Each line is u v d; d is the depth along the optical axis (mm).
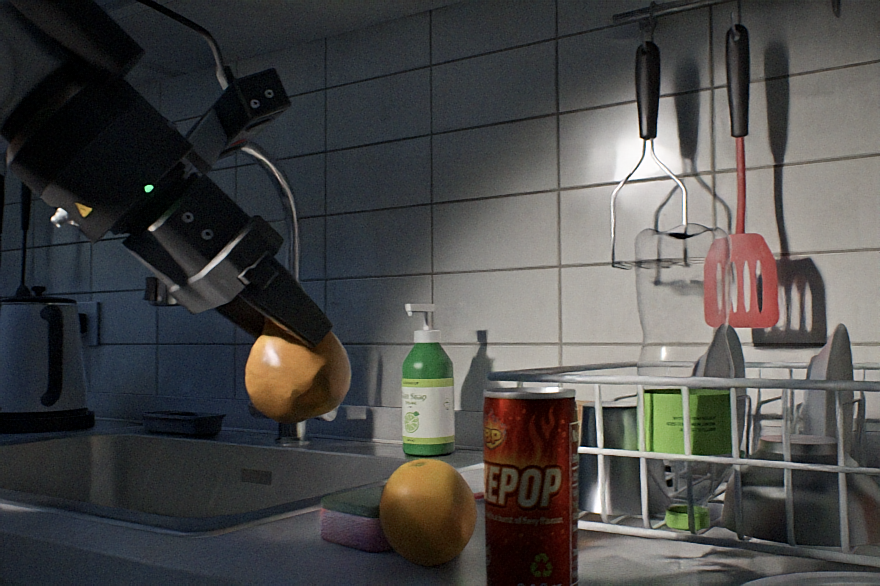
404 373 1081
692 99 1018
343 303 1305
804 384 505
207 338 1471
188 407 1466
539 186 1127
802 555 508
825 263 929
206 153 556
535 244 1126
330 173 1330
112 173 498
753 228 973
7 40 473
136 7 1183
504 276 1151
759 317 900
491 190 1167
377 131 1281
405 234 1245
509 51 1159
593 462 627
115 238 1627
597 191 1081
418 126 1240
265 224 533
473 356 1173
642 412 563
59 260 1722
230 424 1407
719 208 995
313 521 707
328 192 1330
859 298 909
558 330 1104
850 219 917
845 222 920
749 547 525
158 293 1022
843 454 497
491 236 1164
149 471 1306
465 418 1156
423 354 1073
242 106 522
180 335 1510
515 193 1148
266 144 1410
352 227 1301
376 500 628
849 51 924
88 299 1663
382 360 1259
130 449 1335
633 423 620
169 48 1390
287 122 1385
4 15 484
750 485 553
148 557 595
